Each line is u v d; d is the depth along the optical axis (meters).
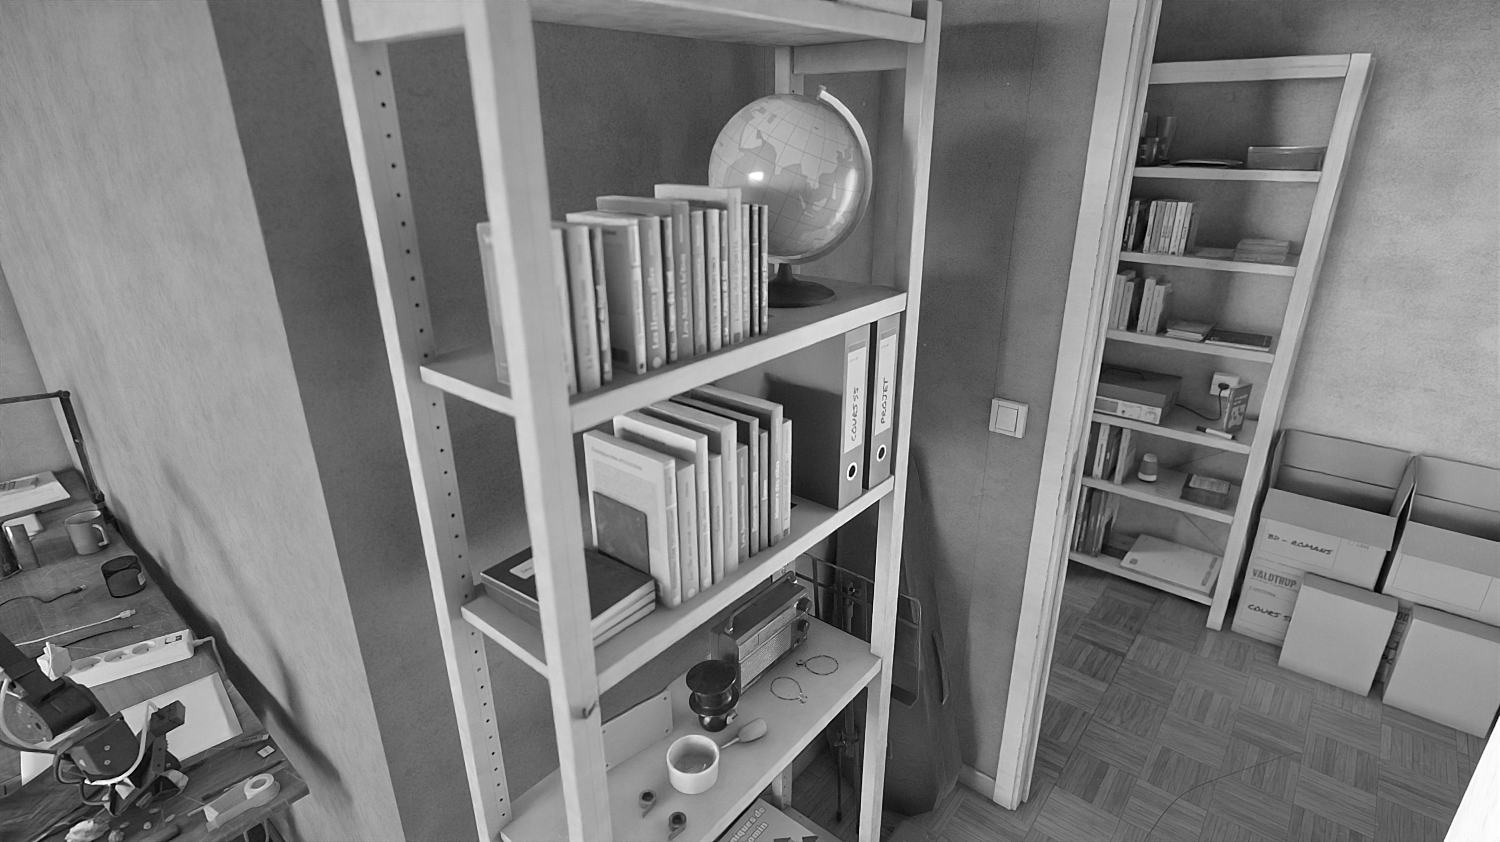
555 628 0.849
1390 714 2.442
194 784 1.319
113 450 1.953
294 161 0.867
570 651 0.869
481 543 1.185
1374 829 2.047
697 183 1.372
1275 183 2.622
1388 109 2.385
